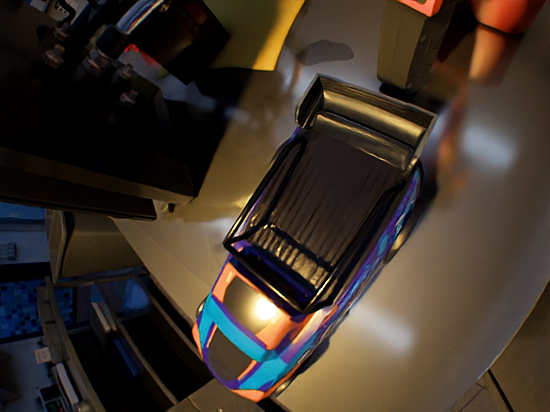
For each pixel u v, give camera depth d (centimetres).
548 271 11.3
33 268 170.9
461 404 71.2
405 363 16.9
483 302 14.1
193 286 30.1
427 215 17.0
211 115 29.7
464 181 15.5
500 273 13.6
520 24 10.0
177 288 31.9
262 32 26.0
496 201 14.0
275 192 17.0
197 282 29.7
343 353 19.8
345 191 14.5
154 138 23.6
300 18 23.4
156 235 34.9
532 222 12.3
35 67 11.1
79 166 15.3
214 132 29.2
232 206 27.0
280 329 13.3
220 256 27.7
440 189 16.5
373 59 19.2
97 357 137.9
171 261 32.7
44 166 12.9
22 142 10.6
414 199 13.2
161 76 37.6
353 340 19.5
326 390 20.3
